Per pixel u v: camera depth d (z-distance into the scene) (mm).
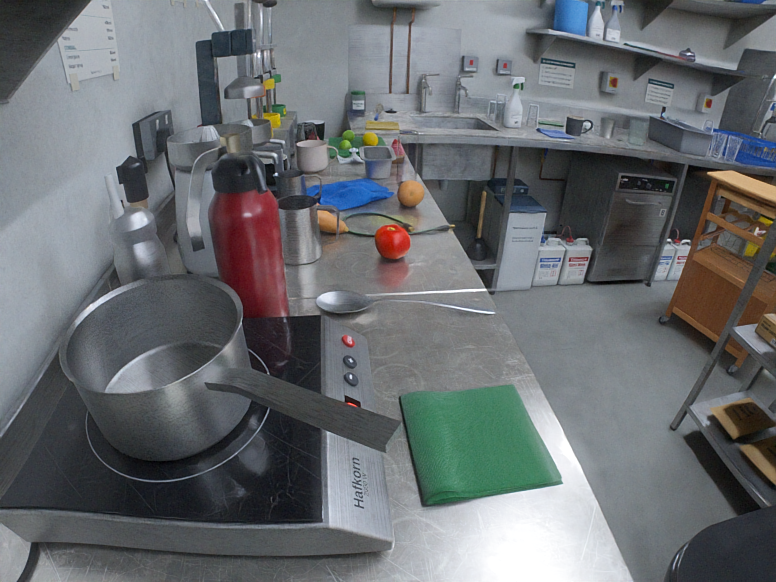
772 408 1493
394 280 784
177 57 1004
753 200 1558
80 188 598
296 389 304
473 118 2310
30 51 373
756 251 2649
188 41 1075
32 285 473
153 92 874
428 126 2307
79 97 565
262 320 548
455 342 638
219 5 1353
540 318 2231
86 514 298
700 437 1493
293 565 350
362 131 1863
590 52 2274
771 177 2199
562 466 448
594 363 1924
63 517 296
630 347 2022
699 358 1930
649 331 2136
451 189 2710
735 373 1814
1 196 409
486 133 1931
